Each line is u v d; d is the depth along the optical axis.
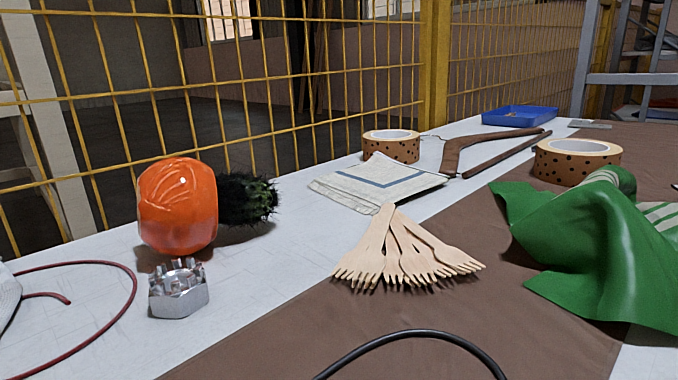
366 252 0.365
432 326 0.281
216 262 0.390
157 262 0.397
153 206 0.349
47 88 1.217
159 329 0.296
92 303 0.334
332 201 0.535
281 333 0.283
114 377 0.253
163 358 0.267
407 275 0.328
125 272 0.381
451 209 0.483
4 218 0.445
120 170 3.657
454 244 0.397
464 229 0.428
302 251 0.402
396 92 5.752
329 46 6.547
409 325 0.283
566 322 0.278
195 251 0.389
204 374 0.249
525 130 0.849
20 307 0.334
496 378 0.234
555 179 0.545
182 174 0.363
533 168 0.596
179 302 0.301
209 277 0.364
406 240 0.381
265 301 0.323
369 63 5.990
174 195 0.351
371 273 0.333
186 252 0.380
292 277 0.356
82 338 0.291
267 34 8.060
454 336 0.263
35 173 2.737
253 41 8.225
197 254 0.409
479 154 0.728
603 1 1.993
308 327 0.287
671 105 2.486
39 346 0.285
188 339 0.284
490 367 0.240
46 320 0.314
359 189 0.540
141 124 6.451
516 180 0.574
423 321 0.287
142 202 0.353
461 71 4.894
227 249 0.416
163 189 0.351
